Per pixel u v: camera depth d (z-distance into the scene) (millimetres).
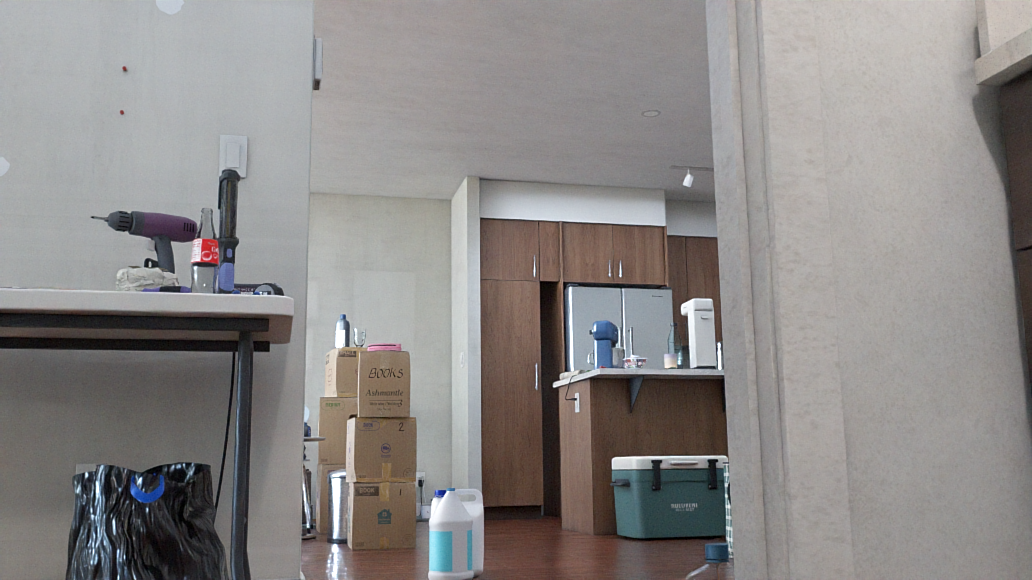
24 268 2437
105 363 2442
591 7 4853
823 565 1045
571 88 5889
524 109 6224
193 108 2604
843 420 1081
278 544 2464
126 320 2006
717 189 1238
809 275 1102
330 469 6191
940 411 1127
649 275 7925
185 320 2034
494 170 7492
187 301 1994
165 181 2554
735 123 1174
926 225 1167
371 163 7278
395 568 3873
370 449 4907
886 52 1197
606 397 5721
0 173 2461
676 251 8336
